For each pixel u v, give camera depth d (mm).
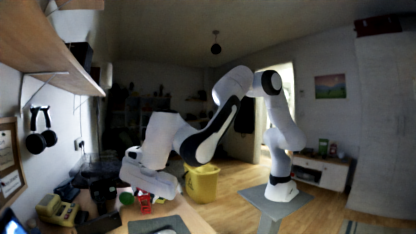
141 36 2378
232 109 460
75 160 824
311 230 908
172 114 421
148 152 406
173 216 433
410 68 394
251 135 3141
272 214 557
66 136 698
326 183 1424
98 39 1406
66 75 377
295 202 617
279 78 533
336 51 1583
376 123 837
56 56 221
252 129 3060
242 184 2148
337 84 1641
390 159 636
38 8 83
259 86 565
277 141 701
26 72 244
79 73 382
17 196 148
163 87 3809
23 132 259
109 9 1334
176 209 481
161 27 2141
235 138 3537
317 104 1960
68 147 716
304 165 1760
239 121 3320
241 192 803
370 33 794
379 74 773
